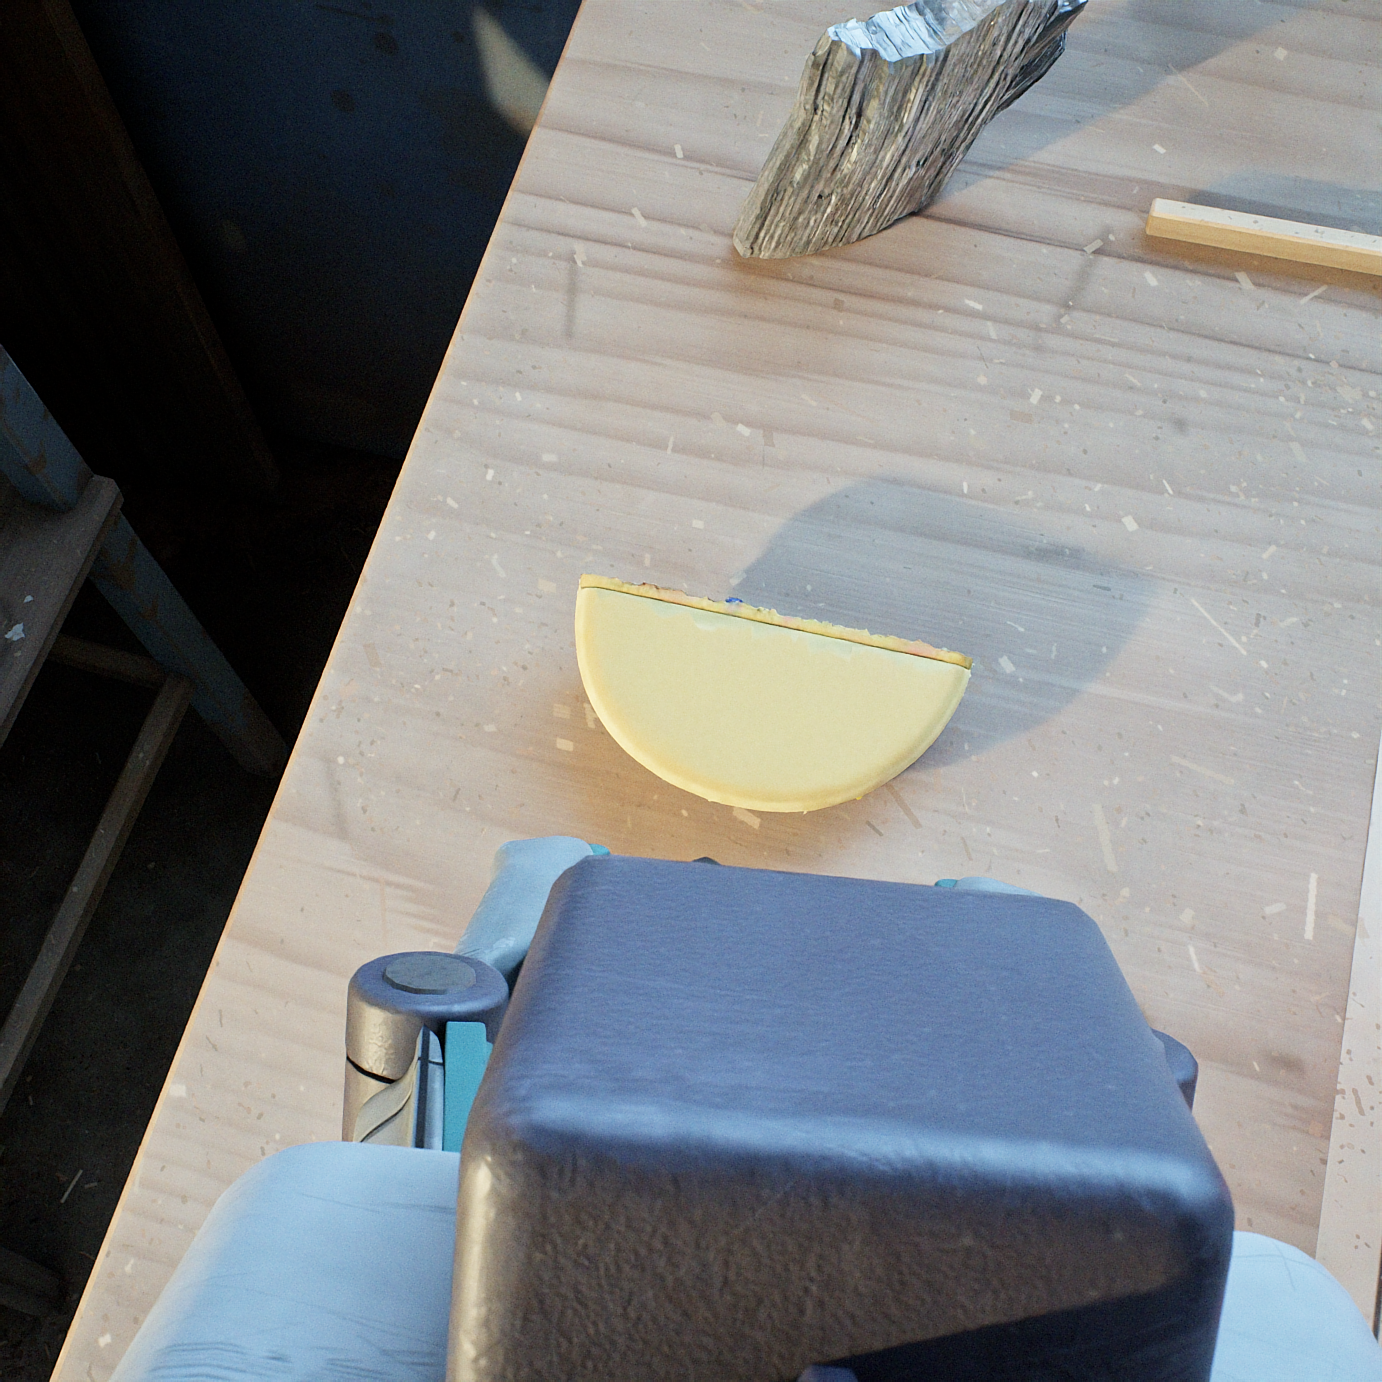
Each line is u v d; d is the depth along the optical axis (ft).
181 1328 0.303
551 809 1.343
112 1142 4.206
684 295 1.529
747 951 0.299
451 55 3.414
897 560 1.423
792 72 1.626
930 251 1.543
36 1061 4.286
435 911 1.312
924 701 1.314
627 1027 0.265
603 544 1.433
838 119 1.414
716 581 1.418
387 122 3.645
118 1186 4.165
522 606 1.412
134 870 4.476
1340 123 1.592
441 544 1.435
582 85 1.624
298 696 4.661
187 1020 4.320
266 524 4.869
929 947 0.308
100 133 3.536
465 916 1.310
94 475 3.239
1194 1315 0.238
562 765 1.357
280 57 3.549
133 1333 1.197
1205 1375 0.243
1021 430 1.469
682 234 1.555
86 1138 4.210
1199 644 1.389
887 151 1.457
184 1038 1.281
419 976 0.555
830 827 1.333
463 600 1.415
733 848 1.328
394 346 4.419
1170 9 1.649
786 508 1.444
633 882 0.327
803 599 1.410
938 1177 0.236
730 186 1.575
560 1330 0.241
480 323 1.521
